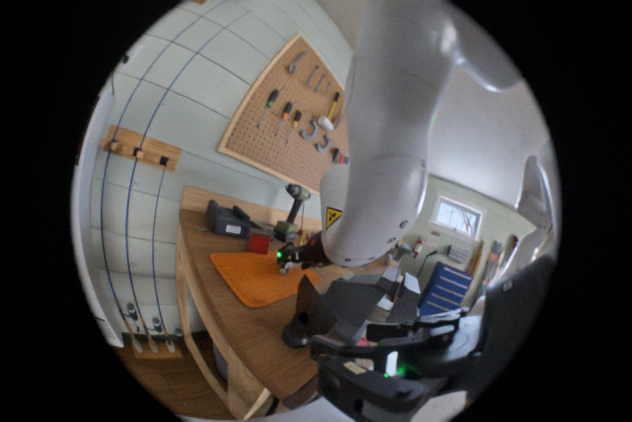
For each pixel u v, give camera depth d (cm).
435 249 223.3
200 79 32.3
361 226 11.4
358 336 22.0
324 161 102.8
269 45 43.5
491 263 141.7
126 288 22.9
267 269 36.0
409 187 9.6
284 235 63.3
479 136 88.6
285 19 37.5
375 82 7.5
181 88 28.4
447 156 164.0
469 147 115.6
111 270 16.8
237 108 49.6
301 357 14.7
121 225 23.4
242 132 54.9
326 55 69.7
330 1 34.2
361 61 7.3
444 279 168.4
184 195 44.3
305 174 92.9
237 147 55.8
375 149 9.2
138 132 22.0
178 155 37.9
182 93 29.8
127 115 14.6
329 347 8.1
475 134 91.4
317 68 65.7
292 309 25.2
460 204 205.9
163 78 19.9
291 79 60.2
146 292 32.9
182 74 25.3
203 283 20.4
